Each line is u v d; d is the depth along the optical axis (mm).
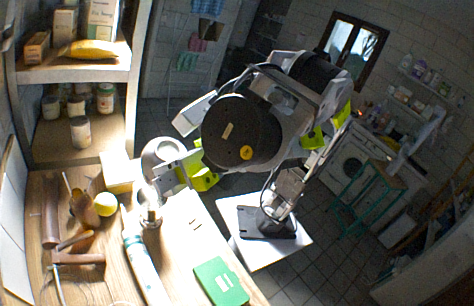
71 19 514
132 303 322
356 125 2023
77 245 373
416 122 1970
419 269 940
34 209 374
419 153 1949
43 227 343
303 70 218
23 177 399
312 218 1897
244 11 3576
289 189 504
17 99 375
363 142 2021
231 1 2618
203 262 458
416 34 1825
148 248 455
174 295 376
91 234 395
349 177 2151
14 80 346
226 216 641
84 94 875
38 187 431
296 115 186
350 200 2151
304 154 230
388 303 1070
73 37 589
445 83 1555
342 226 1733
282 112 198
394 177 1502
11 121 382
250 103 157
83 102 767
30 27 462
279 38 3552
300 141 229
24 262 240
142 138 2076
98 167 599
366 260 1568
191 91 3193
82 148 649
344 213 2089
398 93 1989
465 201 946
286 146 188
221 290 407
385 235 1742
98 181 557
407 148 1379
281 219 569
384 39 2162
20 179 373
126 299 324
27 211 356
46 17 646
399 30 1988
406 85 2031
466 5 828
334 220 1952
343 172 2187
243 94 163
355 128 2086
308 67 216
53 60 457
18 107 387
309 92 182
